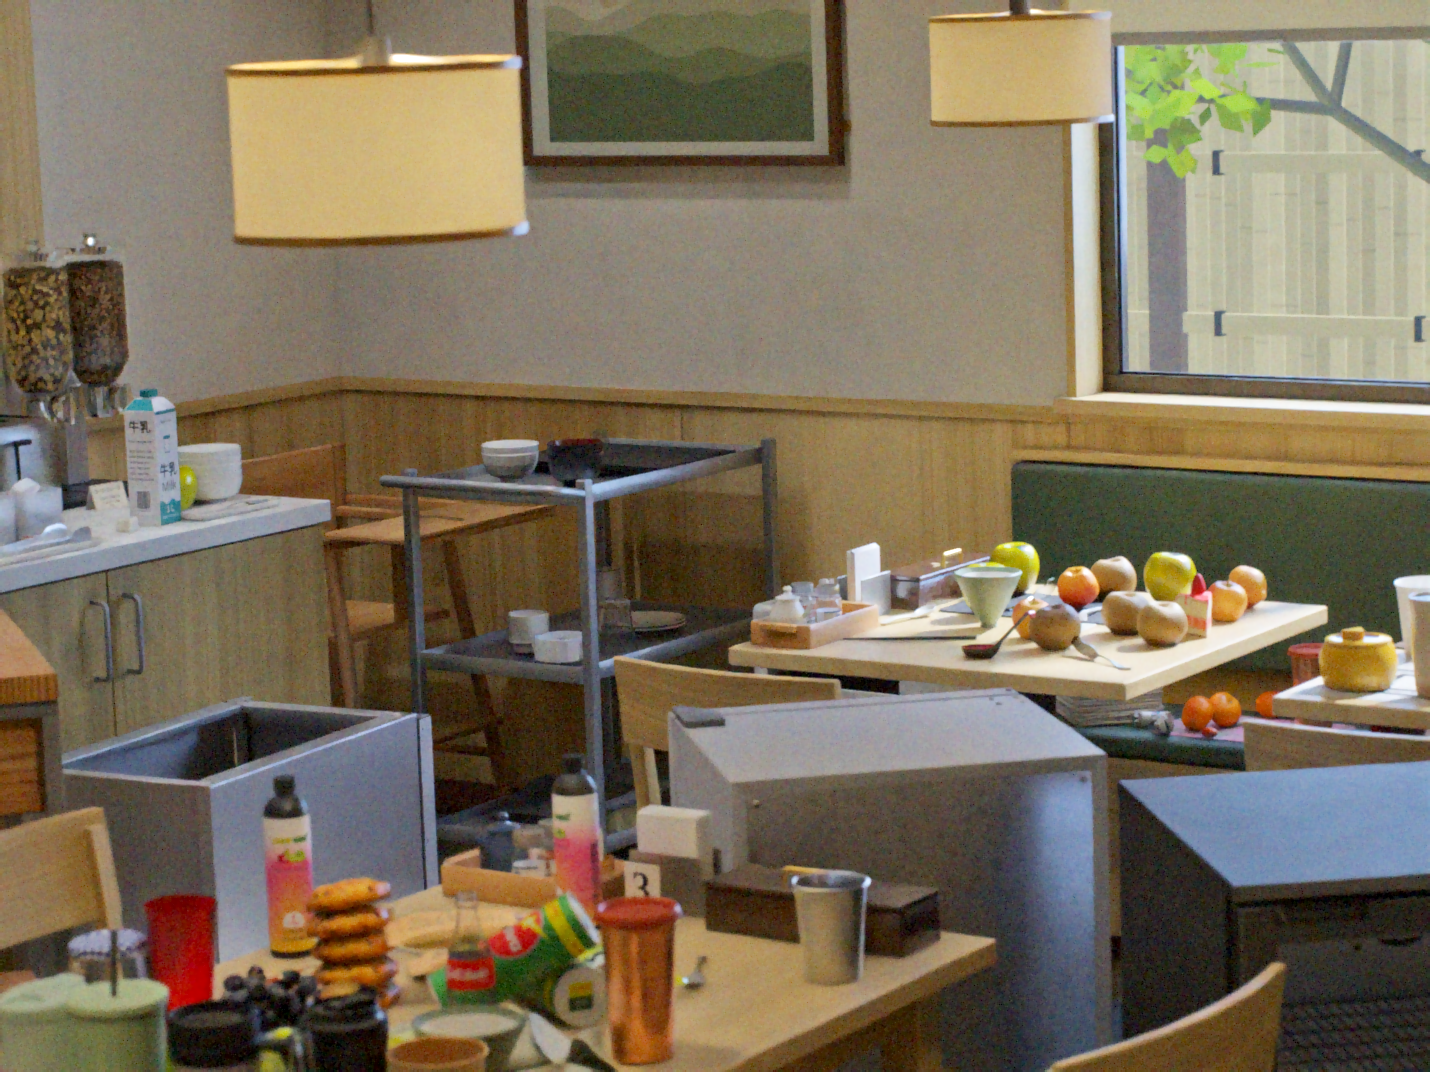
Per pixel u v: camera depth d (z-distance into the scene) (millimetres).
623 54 7505
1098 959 4540
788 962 4100
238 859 5936
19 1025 3497
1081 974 4539
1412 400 6747
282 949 4184
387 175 3604
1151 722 6600
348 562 8134
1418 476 6589
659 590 7666
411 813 6394
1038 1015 4536
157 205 7552
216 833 5878
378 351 8007
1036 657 5868
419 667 7122
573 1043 3690
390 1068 3587
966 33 5882
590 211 7625
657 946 3710
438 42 7787
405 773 6371
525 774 7945
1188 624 6020
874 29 7170
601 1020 3895
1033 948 4522
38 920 4553
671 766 4850
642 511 7661
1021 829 4497
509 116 3695
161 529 6649
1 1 7147
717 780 4506
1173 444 6929
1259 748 4933
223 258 7731
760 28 7307
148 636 6589
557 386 7730
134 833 5945
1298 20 6635
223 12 7687
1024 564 6416
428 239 3621
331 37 7952
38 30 7237
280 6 7836
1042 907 4517
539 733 7906
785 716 4798
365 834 6267
